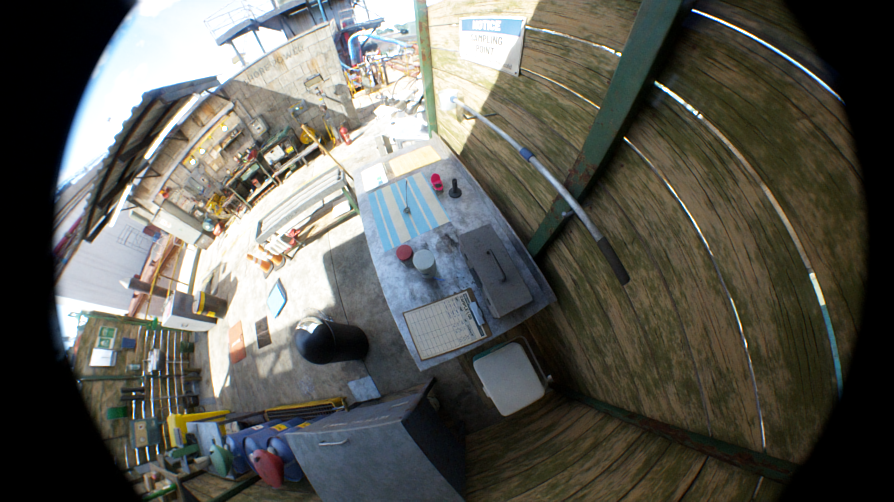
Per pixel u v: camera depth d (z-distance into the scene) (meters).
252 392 0.968
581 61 0.226
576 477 0.277
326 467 0.308
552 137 0.477
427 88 0.957
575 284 0.687
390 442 0.438
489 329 0.754
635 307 0.399
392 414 0.616
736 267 0.094
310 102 1.980
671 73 0.088
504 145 0.725
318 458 0.325
